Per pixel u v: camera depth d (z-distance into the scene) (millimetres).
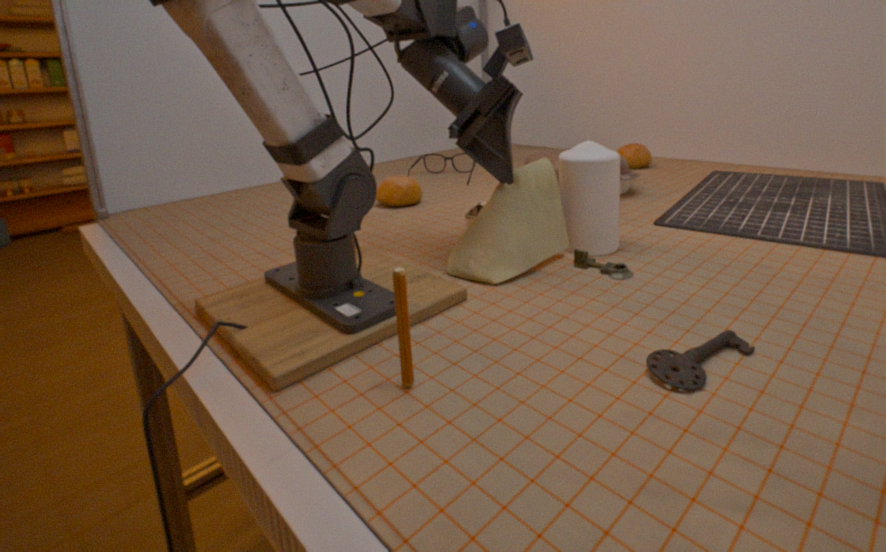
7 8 3668
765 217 763
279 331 461
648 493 285
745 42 1124
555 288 557
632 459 310
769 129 1119
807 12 1032
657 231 731
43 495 1367
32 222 3858
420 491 294
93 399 1783
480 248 592
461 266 597
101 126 973
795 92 1071
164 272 664
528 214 609
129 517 1283
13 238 3798
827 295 510
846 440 317
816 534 255
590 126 1454
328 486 304
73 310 2523
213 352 466
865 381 373
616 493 286
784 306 492
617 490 288
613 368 404
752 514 268
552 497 285
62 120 3894
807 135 1069
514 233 595
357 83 1366
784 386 372
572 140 1508
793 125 1084
